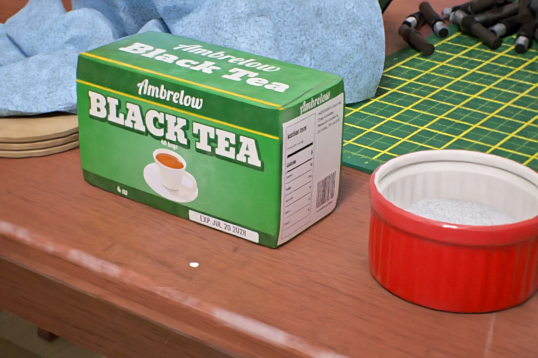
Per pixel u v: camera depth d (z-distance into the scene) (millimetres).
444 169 554
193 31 695
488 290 492
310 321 489
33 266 564
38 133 646
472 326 488
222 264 535
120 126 583
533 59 832
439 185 558
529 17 859
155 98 560
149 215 582
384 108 729
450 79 785
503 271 489
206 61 580
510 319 494
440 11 963
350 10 714
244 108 527
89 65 582
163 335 610
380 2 744
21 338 1815
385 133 688
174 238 559
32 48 779
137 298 524
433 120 710
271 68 571
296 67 574
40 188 611
